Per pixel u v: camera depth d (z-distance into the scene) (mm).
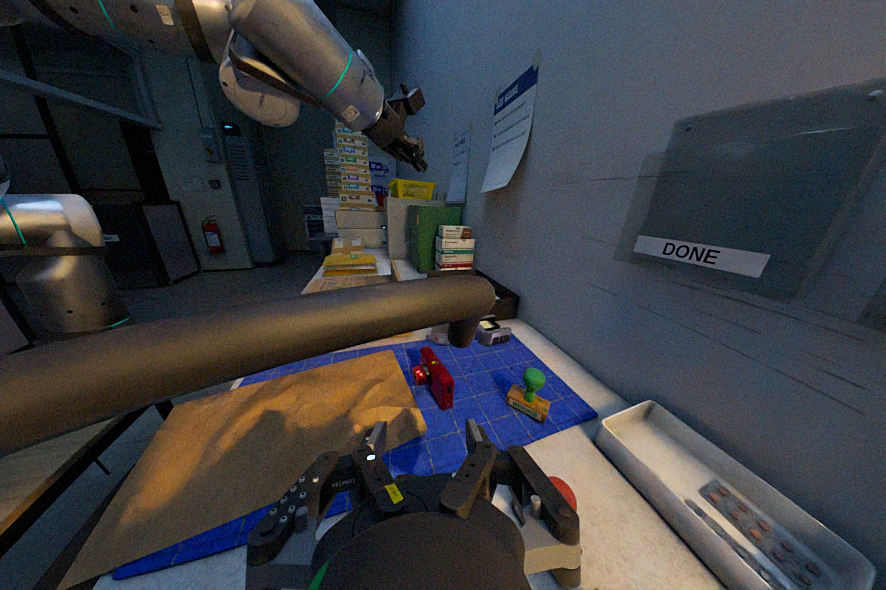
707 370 270
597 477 254
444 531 59
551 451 282
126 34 272
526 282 610
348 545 59
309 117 3724
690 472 257
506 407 339
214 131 2505
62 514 636
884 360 157
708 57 243
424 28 1389
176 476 223
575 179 438
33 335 1337
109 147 3022
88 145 2932
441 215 920
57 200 392
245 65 266
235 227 2945
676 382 303
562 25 429
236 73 278
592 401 362
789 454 208
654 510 223
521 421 318
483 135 775
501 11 614
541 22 480
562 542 84
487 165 765
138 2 251
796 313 202
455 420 314
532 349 492
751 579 154
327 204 1908
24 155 1923
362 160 1520
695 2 245
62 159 2030
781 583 166
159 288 2381
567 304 481
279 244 3557
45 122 1895
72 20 244
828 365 185
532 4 499
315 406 320
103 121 2904
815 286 190
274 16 235
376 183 3020
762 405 226
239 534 188
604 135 375
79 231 415
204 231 2732
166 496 206
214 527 189
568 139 445
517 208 624
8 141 1846
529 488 108
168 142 2425
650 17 291
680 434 287
